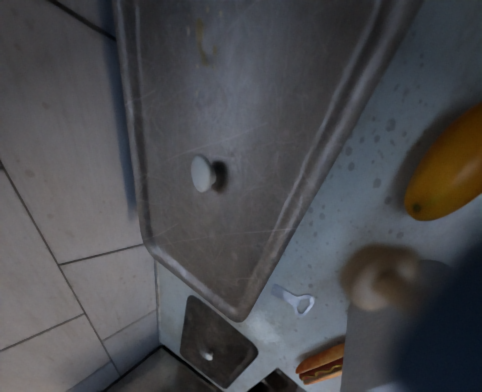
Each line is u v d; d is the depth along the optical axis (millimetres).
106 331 409
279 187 178
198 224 243
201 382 717
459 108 138
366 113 158
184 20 138
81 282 290
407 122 151
